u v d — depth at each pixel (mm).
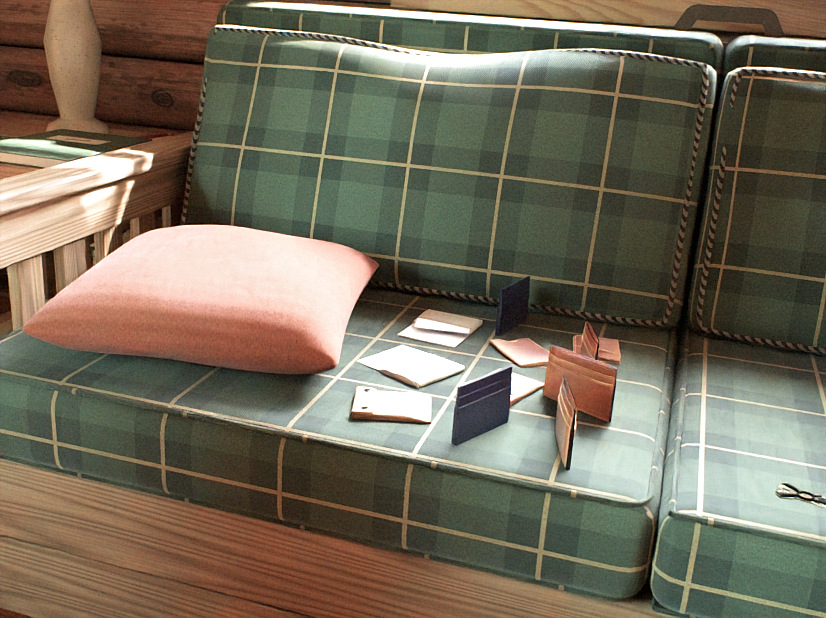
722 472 1068
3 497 1286
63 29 1882
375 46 1619
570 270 1501
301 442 1100
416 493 1062
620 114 1498
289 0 1944
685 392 1294
